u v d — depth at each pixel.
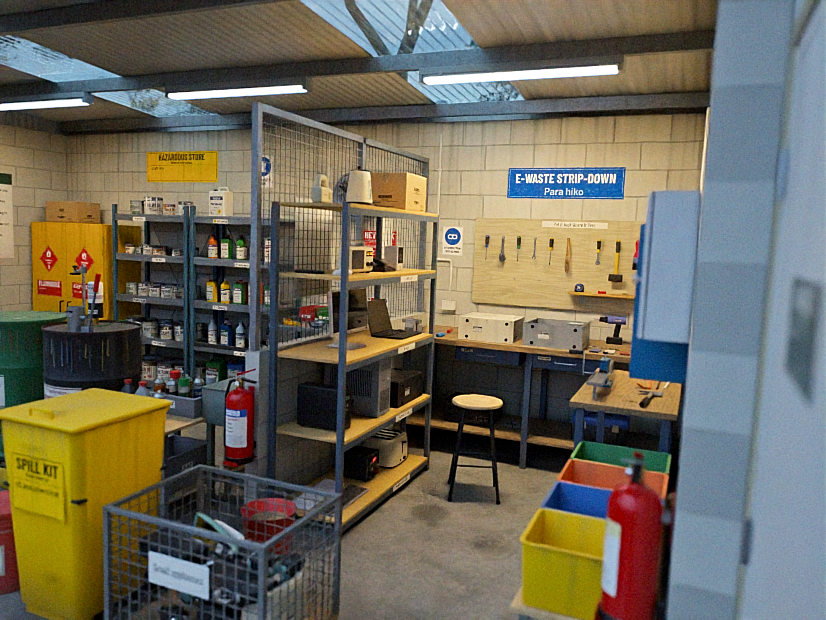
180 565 2.476
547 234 5.269
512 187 5.366
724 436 1.592
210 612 2.462
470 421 5.154
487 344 4.818
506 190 5.393
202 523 2.864
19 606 2.875
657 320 2.072
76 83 5.476
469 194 5.519
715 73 1.532
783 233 1.300
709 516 1.621
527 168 5.305
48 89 5.607
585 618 2.102
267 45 4.387
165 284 6.659
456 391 5.718
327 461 4.357
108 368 4.032
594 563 2.069
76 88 5.481
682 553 1.653
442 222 5.634
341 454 3.521
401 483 4.313
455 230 5.589
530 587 2.164
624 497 1.783
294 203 3.535
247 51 4.486
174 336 6.671
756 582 1.257
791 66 1.345
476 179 5.484
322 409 3.716
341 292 3.432
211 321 6.289
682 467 1.635
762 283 1.531
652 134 4.923
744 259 1.542
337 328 3.778
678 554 1.657
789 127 1.351
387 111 5.663
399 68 4.345
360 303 4.032
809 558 0.789
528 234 5.329
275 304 3.603
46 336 4.002
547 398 5.409
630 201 5.025
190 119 6.491
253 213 3.509
